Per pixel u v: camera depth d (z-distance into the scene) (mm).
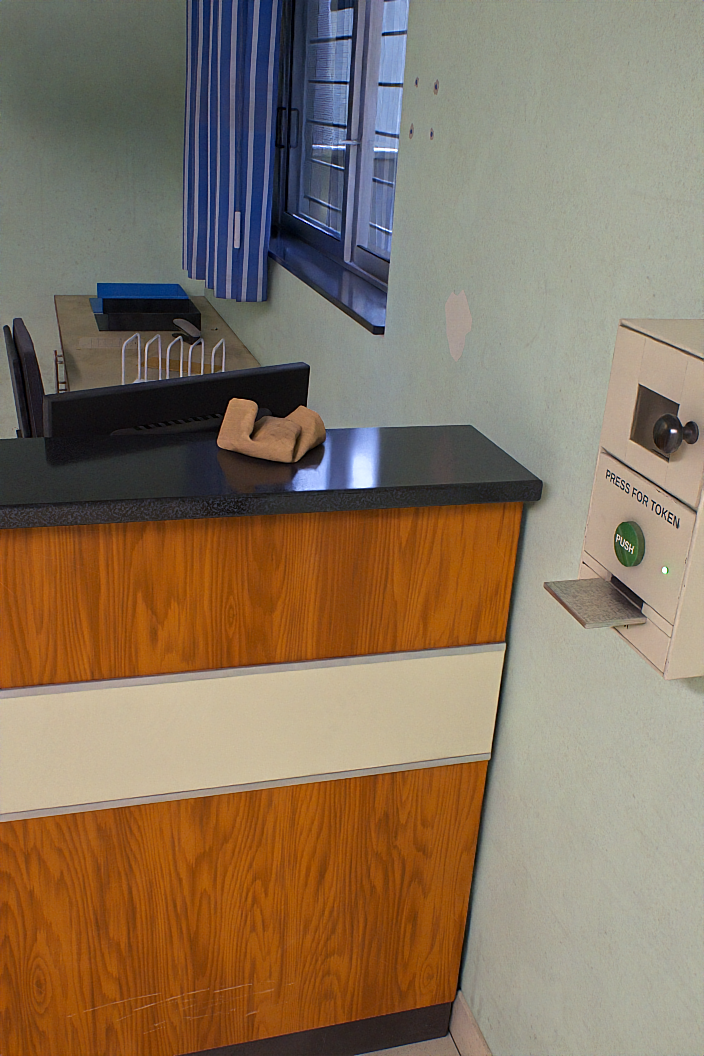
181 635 1353
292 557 1354
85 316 3582
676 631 939
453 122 1630
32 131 3678
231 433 1369
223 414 1560
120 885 1483
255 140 2689
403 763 1538
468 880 1677
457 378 1674
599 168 1224
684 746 1123
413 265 1837
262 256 2825
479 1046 1712
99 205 3839
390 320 1971
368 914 1643
